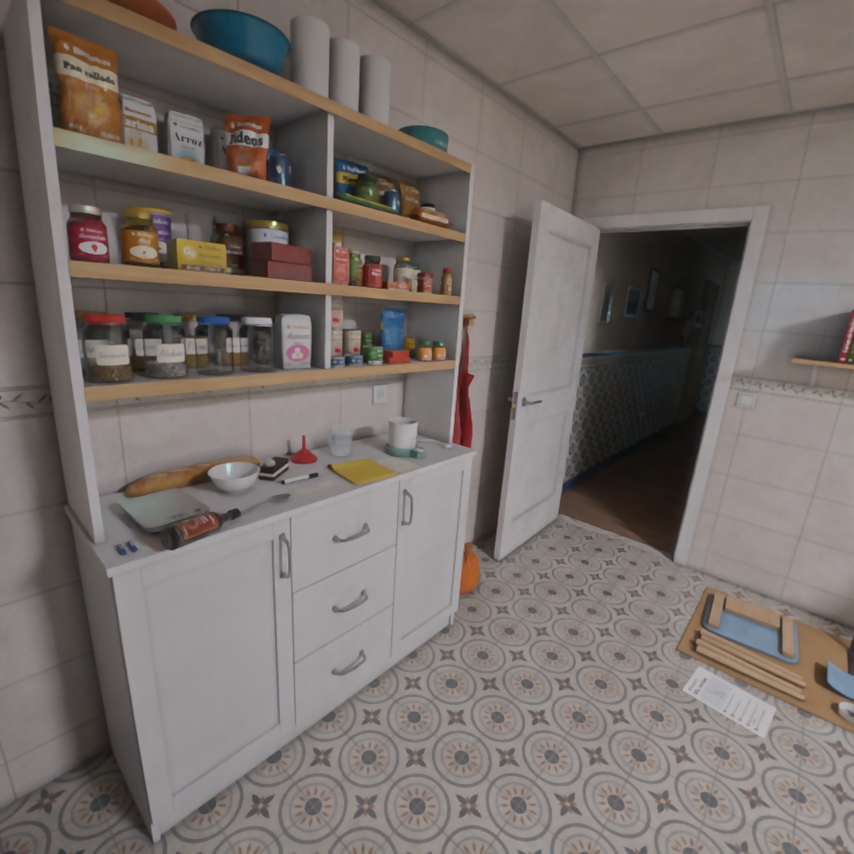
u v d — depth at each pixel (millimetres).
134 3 889
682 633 2202
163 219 1137
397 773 1452
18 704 1235
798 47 1634
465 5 1561
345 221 1541
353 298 1797
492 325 2563
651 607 2394
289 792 1370
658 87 2021
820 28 1515
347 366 1512
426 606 1944
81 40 853
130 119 1060
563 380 2932
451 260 1827
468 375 2379
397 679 1829
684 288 5464
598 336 3760
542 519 3156
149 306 1269
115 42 940
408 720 1647
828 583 2347
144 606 1031
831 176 2098
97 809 1277
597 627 2214
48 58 996
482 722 1657
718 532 2670
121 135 929
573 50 1787
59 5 816
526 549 2917
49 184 833
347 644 1598
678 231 4790
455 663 1933
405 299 1596
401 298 1580
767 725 1700
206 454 1491
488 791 1412
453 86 1937
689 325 5832
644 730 1658
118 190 1155
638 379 4858
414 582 1836
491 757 1525
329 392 1813
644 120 2371
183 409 1404
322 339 1406
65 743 1350
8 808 1256
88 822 1242
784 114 2159
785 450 2391
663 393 5802
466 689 1801
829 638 2203
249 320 1242
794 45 1625
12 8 833
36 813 1251
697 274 5797
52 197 841
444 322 1901
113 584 971
